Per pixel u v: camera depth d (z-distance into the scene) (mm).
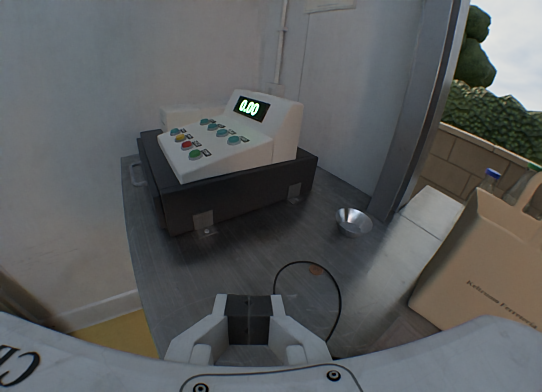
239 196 418
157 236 363
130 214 403
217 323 67
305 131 727
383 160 516
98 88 524
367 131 534
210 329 64
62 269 677
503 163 984
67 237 651
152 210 425
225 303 81
